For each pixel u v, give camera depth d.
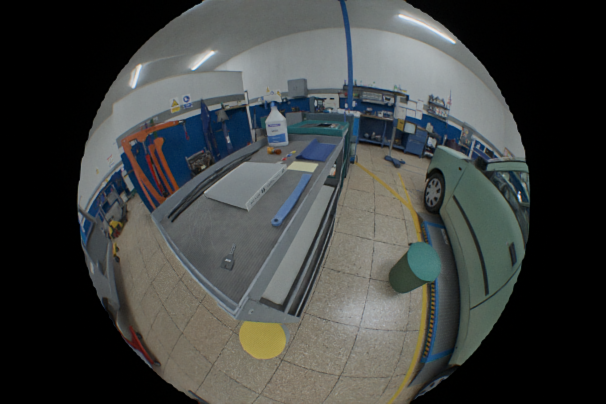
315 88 3.392
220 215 0.278
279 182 0.370
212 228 0.248
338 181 0.769
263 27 1.453
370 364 0.373
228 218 0.270
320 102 1.510
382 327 0.580
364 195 1.710
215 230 0.244
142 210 1.749
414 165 2.522
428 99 2.108
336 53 2.340
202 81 1.519
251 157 0.554
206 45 1.374
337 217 1.441
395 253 1.032
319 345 0.554
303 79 3.072
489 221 0.308
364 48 1.919
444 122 2.228
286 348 0.541
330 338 0.588
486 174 0.362
